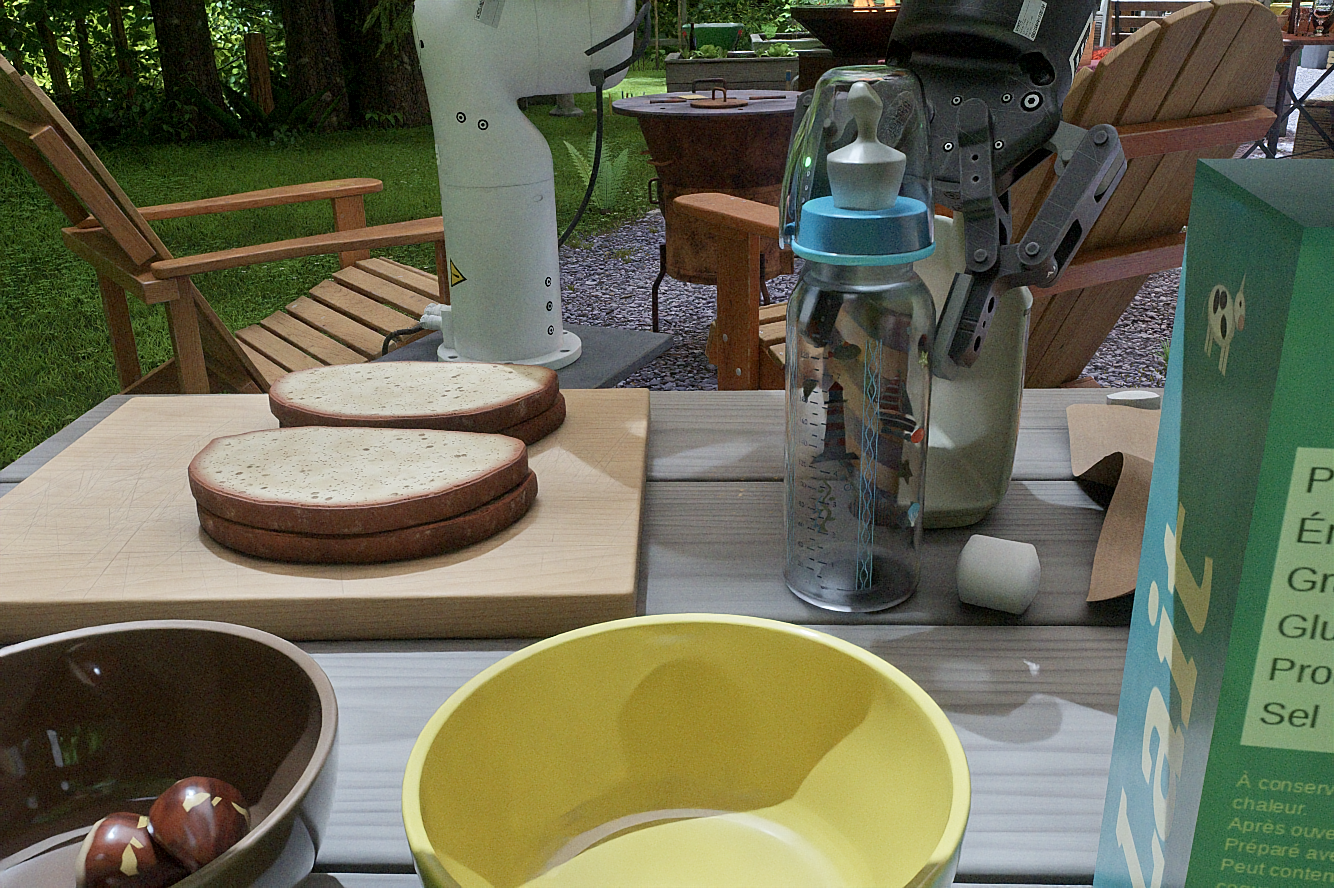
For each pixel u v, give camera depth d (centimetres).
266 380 239.5
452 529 47.4
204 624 34.4
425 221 242.7
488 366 62.1
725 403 69.5
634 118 896.7
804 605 47.0
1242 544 20.1
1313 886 22.1
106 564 47.5
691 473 59.8
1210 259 23.0
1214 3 159.0
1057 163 44.2
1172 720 24.2
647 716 34.5
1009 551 45.0
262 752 34.0
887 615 46.2
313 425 56.4
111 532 50.3
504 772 32.0
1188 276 24.6
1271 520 19.6
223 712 34.7
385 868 34.0
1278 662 20.6
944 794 28.0
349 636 45.2
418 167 682.0
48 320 388.3
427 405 56.7
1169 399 25.8
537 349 98.5
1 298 413.6
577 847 32.6
